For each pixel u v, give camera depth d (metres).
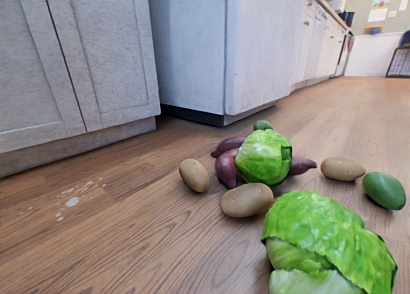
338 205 0.240
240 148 0.492
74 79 0.594
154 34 0.991
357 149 0.693
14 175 0.570
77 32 0.568
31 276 0.291
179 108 1.069
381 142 0.749
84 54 0.603
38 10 0.493
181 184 0.512
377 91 2.041
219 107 0.859
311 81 2.744
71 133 0.627
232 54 0.727
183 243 0.342
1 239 0.355
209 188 0.494
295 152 0.680
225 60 0.770
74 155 0.692
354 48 4.220
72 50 0.570
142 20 0.708
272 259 0.238
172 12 0.858
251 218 0.394
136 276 0.288
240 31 0.692
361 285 0.176
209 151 0.702
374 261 0.191
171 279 0.284
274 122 1.029
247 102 0.877
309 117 1.112
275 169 0.407
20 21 0.478
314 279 0.186
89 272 0.295
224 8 0.690
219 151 0.629
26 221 0.396
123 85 0.727
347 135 0.828
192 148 0.730
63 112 0.595
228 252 0.323
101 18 0.612
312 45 2.039
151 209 0.424
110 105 0.709
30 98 0.532
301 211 0.228
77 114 0.626
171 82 1.026
